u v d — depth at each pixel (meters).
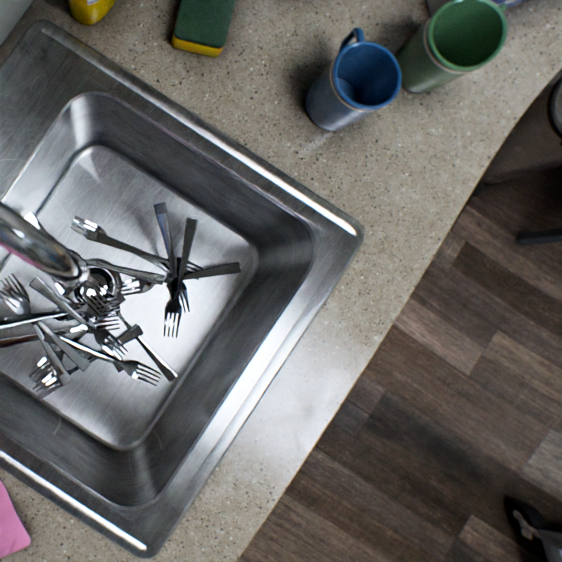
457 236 1.549
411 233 0.633
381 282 0.631
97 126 0.736
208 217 0.804
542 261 1.548
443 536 1.516
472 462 1.524
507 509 1.516
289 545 1.513
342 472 1.522
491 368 1.535
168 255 0.747
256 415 0.624
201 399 0.685
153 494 0.632
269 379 0.622
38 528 0.618
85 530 0.618
